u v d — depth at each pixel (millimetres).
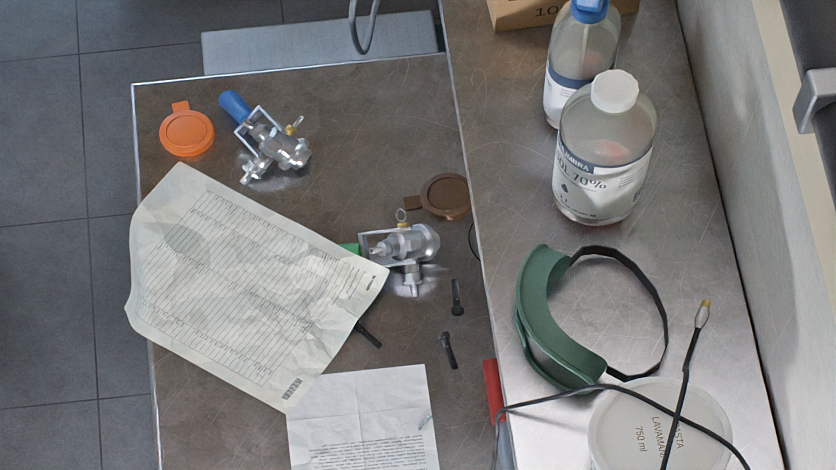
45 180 3365
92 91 3450
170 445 2209
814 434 1506
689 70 1816
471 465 2188
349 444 2203
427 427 2210
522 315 1615
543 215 1745
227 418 2223
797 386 1545
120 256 3289
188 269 2316
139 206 2361
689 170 1764
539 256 1650
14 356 3205
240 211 2351
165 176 2378
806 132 1192
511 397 1661
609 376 1668
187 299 2296
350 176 2372
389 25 3395
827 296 1403
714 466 1533
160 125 2414
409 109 2416
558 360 1598
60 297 3255
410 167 2376
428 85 2432
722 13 1646
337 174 2374
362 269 2274
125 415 3149
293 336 2269
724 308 1697
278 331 2273
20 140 3405
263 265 2315
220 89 2437
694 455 1537
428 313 2280
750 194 1629
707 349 1678
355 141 2396
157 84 2443
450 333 2267
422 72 2442
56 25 3520
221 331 2275
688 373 1575
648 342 1683
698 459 1536
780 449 1633
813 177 1398
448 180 2349
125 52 3488
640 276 1703
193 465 2196
